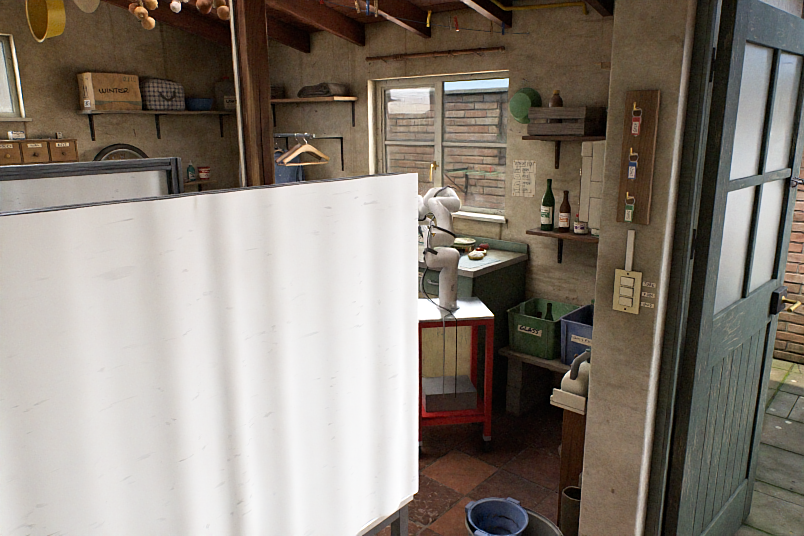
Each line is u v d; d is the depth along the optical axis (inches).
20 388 33.07
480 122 222.62
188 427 41.11
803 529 100.34
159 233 37.56
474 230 156.00
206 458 43.13
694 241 68.26
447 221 120.29
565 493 88.77
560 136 125.43
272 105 201.16
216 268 41.33
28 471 34.09
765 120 76.08
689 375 71.53
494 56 142.81
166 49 192.07
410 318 58.16
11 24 159.96
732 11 61.79
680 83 60.97
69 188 75.18
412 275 57.28
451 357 139.54
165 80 184.72
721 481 89.04
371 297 53.92
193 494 42.19
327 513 53.26
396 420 58.31
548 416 139.28
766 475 115.60
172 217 38.04
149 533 40.64
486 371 120.34
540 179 140.68
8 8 158.93
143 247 37.17
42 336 33.40
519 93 137.14
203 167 201.57
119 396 37.62
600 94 127.61
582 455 95.37
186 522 42.10
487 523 90.09
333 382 51.15
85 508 36.64
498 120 217.54
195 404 41.52
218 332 42.31
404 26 148.12
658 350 68.84
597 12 124.89
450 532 100.28
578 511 85.36
